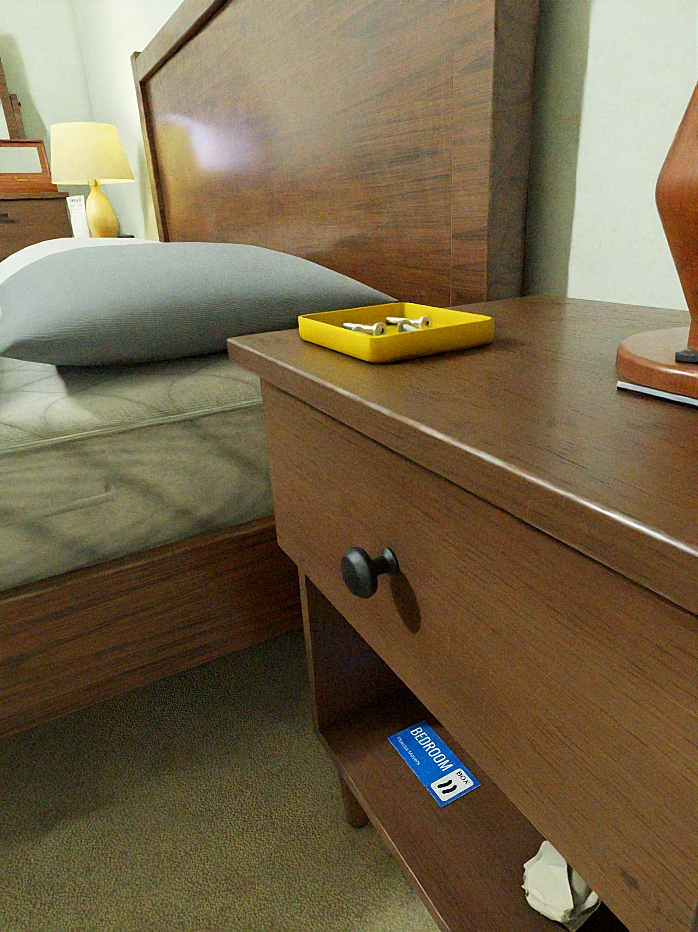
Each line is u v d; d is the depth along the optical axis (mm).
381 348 411
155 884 694
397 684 741
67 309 658
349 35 872
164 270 738
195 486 710
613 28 601
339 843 728
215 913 662
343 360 436
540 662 287
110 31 2395
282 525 585
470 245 719
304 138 1057
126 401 660
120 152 2204
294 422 496
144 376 732
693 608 185
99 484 654
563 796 294
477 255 713
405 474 358
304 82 1014
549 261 735
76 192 3192
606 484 224
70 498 644
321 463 466
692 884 236
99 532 670
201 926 650
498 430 284
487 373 382
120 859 723
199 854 724
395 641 421
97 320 656
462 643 344
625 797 257
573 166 676
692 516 199
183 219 1830
